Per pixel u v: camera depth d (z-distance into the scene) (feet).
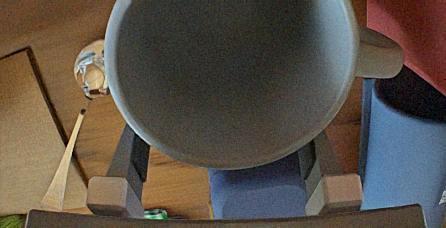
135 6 0.373
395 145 0.573
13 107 0.605
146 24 0.508
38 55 0.577
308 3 0.421
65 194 0.734
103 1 0.551
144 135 0.345
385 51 0.371
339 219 0.289
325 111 0.367
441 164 0.530
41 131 0.643
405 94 0.716
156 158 0.731
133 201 0.363
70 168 0.698
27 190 0.716
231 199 0.647
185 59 0.574
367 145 0.783
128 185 0.347
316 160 0.381
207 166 0.375
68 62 0.596
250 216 0.680
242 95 0.514
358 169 0.822
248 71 0.569
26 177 0.696
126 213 0.338
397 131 0.557
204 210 0.828
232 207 0.659
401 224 0.282
